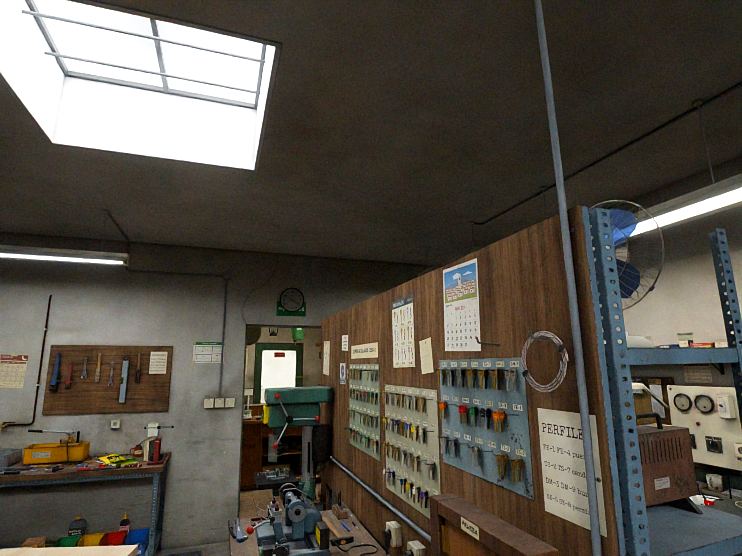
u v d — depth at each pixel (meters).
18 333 3.640
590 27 1.507
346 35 1.546
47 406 3.596
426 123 2.127
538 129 2.184
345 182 2.815
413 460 1.456
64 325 3.774
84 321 3.835
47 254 3.020
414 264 5.142
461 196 3.067
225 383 4.148
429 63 1.697
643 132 2.209
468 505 0.993
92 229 3.716
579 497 0.810
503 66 1.714
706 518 0.944
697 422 2.462
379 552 1.685
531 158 2.498
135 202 3.113
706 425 2.423
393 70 1.737
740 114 2.035
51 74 2.161
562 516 0.847
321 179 2.766
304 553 1.591
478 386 1.157
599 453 0.775
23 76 1.875
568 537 0.829
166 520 3.748
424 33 1.539
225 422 4.079
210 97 2.579
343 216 3.464
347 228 3.770
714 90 1.854
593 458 0.786
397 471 1.634
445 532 1.013
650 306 2.951
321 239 4.095
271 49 1.783
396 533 1.552
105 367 3.806
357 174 2.698
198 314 4.188
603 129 2.182
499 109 2.010
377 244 4.283
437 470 1.341
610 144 2.334
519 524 0.966
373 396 1.880
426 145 2.344
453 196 3.066
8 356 3.582
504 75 1.769
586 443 0.785
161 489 3.772
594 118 2.083
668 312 2.824
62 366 3.692
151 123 2.447
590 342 0.812
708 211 1.959
